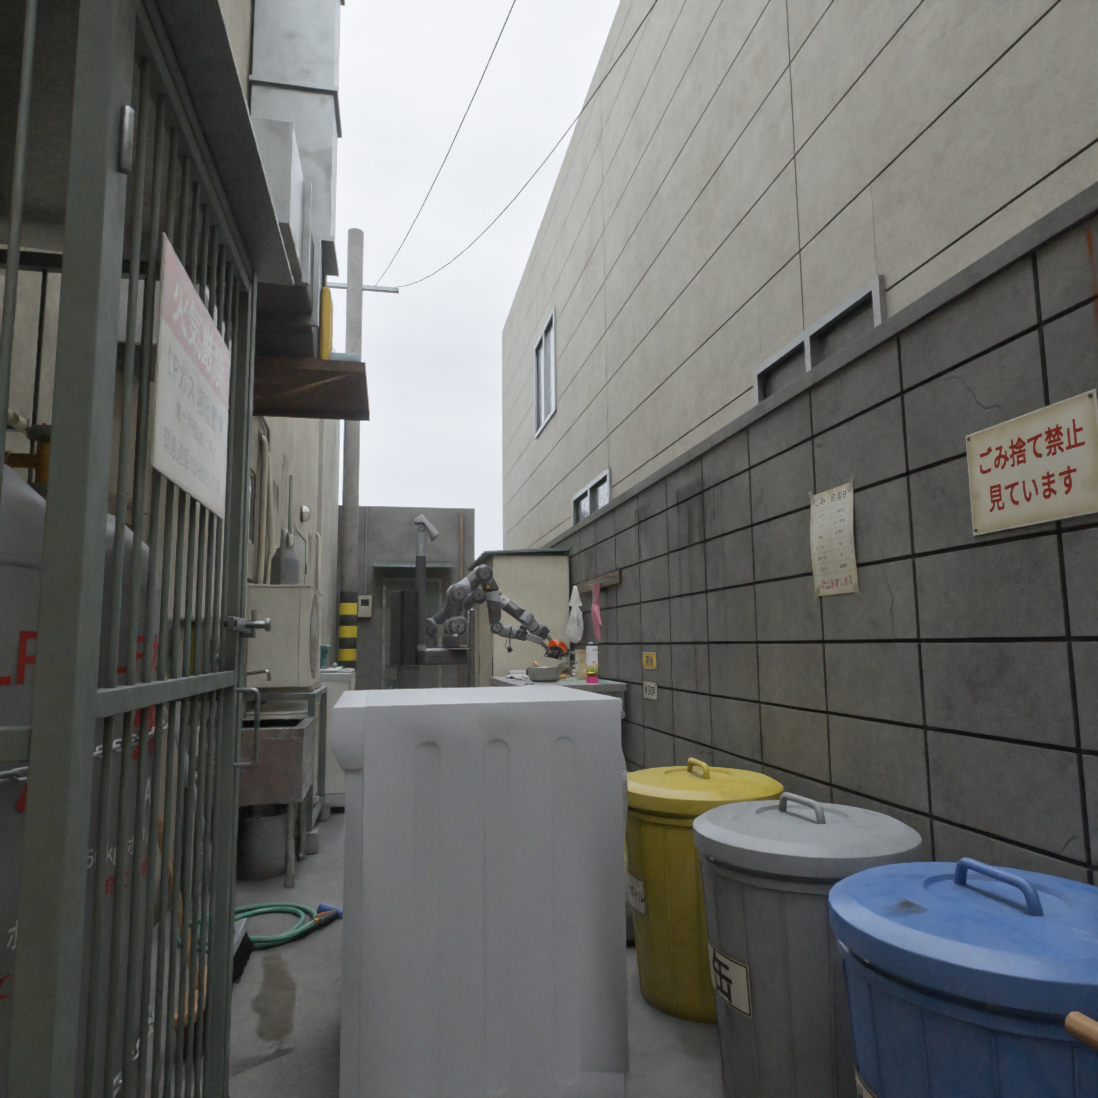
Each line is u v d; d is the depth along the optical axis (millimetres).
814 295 3226
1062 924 1031
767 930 1506
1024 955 957
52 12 943
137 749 1199
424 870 1584
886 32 2774
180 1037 1125
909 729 1791
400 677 3574
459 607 3616
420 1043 1543
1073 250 1375
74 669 696
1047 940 989
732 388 3995
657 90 5207
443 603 11884
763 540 2506
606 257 6409
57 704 689
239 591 1460
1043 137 2094
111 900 1135
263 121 2740
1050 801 1407
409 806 1590
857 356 1995
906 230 2651
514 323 11267
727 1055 1610
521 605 5043
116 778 1153
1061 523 1392
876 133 2824
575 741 1683
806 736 2232
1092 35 1951
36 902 668
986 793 1558
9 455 1243
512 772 1645
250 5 4225
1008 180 2212
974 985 957
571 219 7703
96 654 753
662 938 2050
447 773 1615
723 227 4130
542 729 1670
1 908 796
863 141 2902
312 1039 1931
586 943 1636
